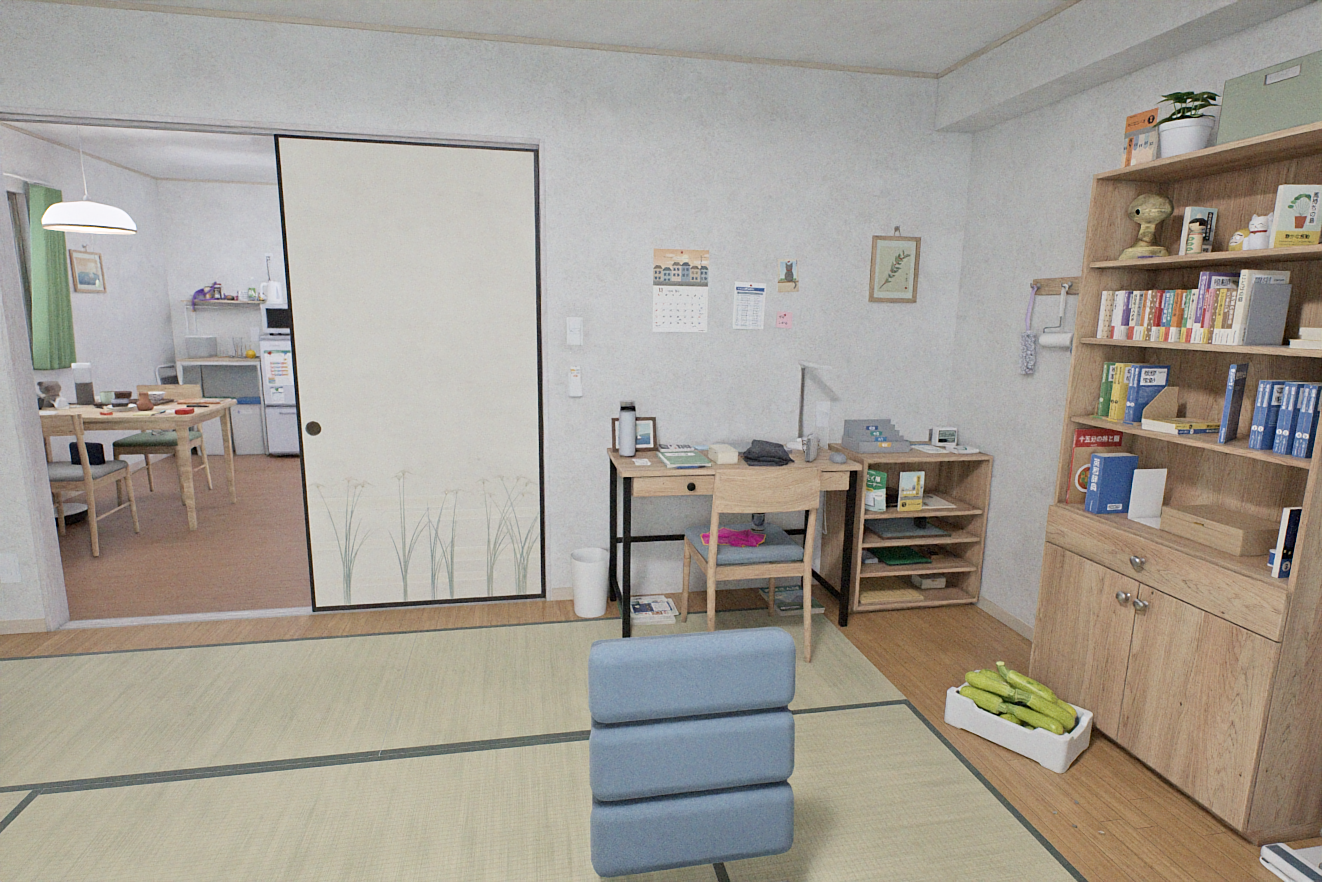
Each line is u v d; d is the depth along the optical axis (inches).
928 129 129.06
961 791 80.70
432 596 128.46
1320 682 70.30
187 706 95.21
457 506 126.34
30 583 114.45
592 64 116.22
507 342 122.78
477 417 124.15
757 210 125.82
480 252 119.23
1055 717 86.78
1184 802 79.47
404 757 85.16
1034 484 117.11
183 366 258.52
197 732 89.48
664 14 103.74
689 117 120.68
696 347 128.28
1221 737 73.91
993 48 112.52
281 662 107.31
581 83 116.44
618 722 60.31
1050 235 112.41
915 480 126.73
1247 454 71.91
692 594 135.55
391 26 109.31
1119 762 86.43
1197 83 87.69
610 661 58.52
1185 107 82.69
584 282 122.39
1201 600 75.77
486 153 116.59
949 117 124.60
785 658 61.38
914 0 97.79
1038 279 114.33
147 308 238.66
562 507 128.99
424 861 69.27
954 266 134.97
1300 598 67.75
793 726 62.47
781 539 114.56
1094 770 84.83
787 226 127.38
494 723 92.45
